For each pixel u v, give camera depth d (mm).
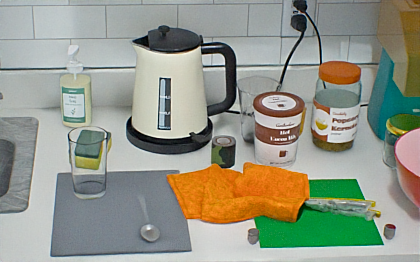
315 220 1702
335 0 2050
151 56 1847
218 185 1739
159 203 1735
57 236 1632
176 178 1784
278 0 2037
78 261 1579
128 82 2067
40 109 2069
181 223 1679
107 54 2055
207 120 1979
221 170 1787
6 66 2044
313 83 2114
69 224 1666
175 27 2042
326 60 2116
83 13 2005
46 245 1617
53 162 1867
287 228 1677
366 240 1651
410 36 1810
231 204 1678
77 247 1605
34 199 1745
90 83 1975
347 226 1688
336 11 2063
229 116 2066
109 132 1917
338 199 1729
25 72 2035
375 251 1629
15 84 2041
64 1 1988
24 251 1600
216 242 1639
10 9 1985
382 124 1957
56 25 2012
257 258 1601
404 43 1805
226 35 2063
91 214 1696
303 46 2094
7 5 1980
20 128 1984
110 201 1737
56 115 2046
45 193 1765
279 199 1674
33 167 1848
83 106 1973
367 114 2045
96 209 1711
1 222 1675
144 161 1881
